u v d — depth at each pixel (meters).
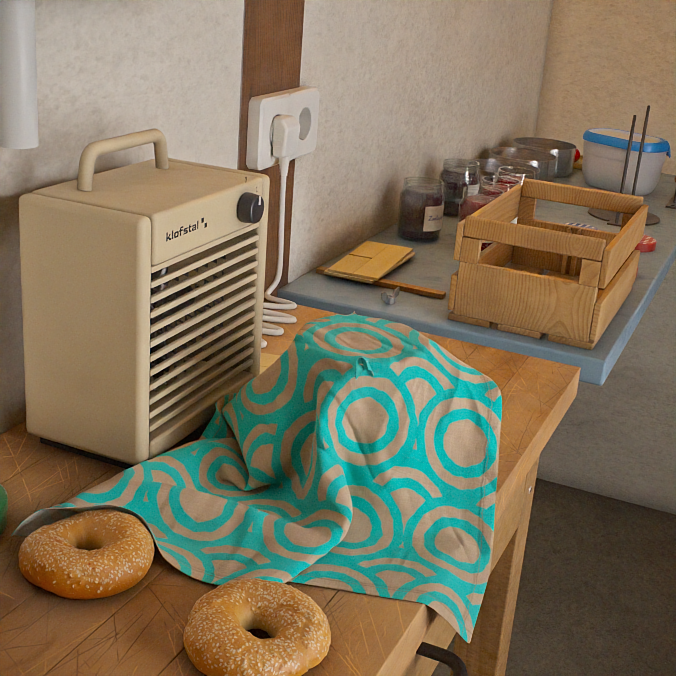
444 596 0.726
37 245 0.803
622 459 2.596
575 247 1.186
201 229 0.834
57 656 0.632
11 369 0.892
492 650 1.202
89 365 0.817
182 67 1.034
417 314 1.287
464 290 1.258
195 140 1.085
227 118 1.135
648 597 2.238
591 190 1.420
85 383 0.824
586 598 2.218
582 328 1.211
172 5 0.996
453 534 0.788
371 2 1.423
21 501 0.794
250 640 0.619
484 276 1.242
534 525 2.484
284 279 1.351
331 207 1.446
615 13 2.297
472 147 2.006
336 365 0.785
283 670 0.613
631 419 2.556
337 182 1.446
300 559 0.730
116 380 0.810
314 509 0.786
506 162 1.955
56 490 0.813
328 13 1.308
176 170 0.913
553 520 2.512
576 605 2.192
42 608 0.674
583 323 1.209
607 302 1.234
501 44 2.038
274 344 1.132
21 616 0.665
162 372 0.933
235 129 1.156
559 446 2.656
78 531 0.726
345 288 1.361
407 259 1.476
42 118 0.860
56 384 0.837
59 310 0.813
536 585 2.250
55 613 0.670
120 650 0.641
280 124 1.184
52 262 0.801
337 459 0.789
